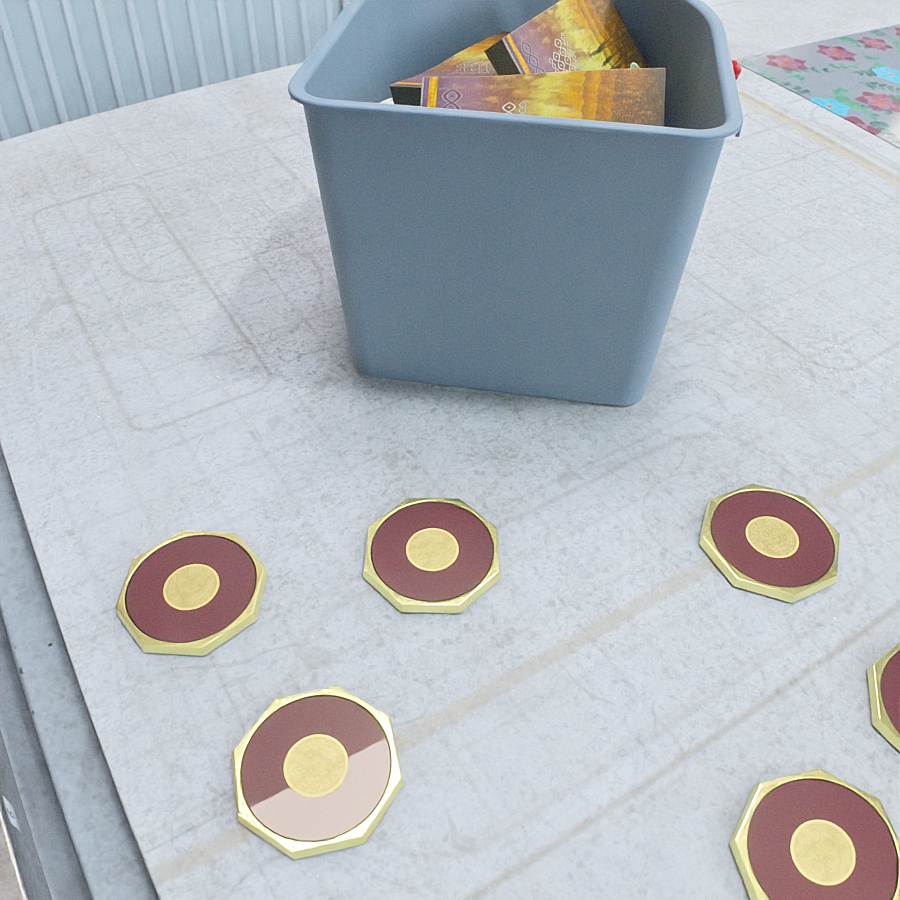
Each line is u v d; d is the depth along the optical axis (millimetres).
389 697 537
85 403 725
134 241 900
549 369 701
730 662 555
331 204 612
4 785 521
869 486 662
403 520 626
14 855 472
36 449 687
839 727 521
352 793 486
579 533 629
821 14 1419
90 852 490
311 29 2687
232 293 836
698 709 531
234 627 563
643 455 684
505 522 636
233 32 2560
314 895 454
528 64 628
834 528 621
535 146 544
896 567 607
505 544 621
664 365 762
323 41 612
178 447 689
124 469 672
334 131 561
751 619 577
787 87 1184
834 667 551
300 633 569
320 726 515
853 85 1200
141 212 941
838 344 784
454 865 466
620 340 662
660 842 474
